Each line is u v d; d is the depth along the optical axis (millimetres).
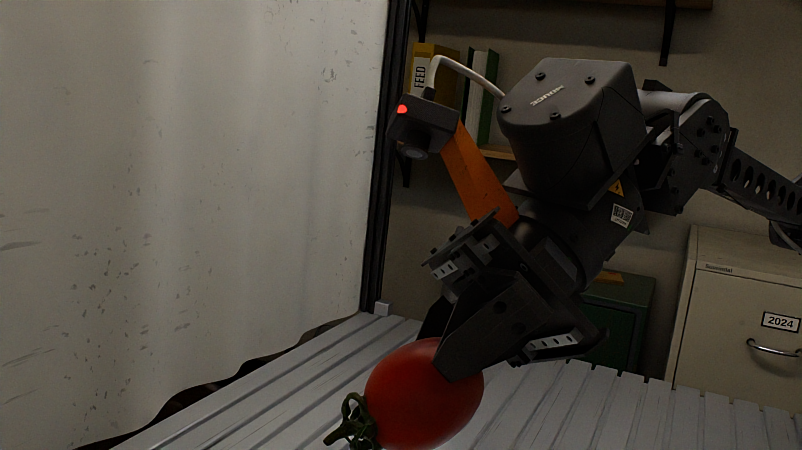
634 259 2401
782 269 1722
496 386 1106
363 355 1173
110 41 733
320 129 1175
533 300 340
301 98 1078
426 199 2676
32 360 728
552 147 374
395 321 1360
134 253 805
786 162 2176
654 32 2277
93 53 722
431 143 427
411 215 2710
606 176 390
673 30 2254
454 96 2558
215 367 1009
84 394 796
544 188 397
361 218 1337
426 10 2570
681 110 428
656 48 2281
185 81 866
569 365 1228
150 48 772
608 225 407
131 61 755
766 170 572
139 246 809
